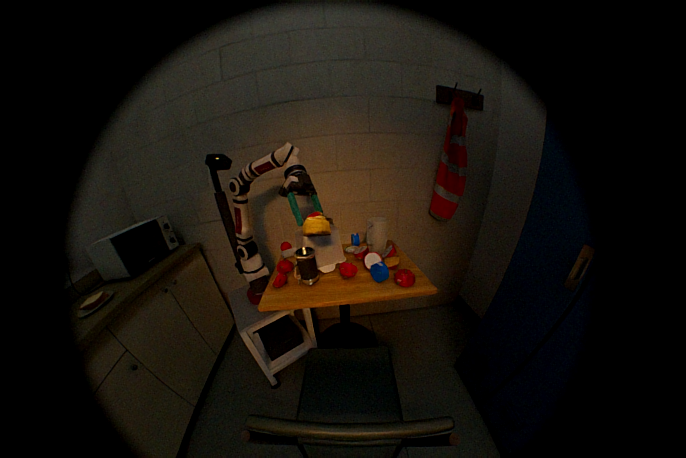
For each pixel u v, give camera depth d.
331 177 0.993
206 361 1.036
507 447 0.502
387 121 0.837
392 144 0.903
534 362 0.475
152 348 0.659
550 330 0.423
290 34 0.570
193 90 0.662
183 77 0.609
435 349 1.194
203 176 0.927
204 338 1.061
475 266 1.294
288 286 0.814
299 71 0.685
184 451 0.668
